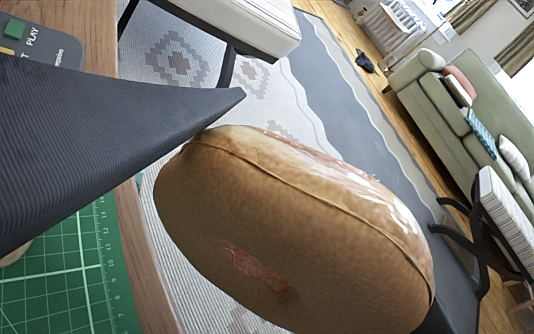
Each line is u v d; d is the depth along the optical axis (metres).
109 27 0.217
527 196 1.277
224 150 0.053
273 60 0.666
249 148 0.055
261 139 0.059
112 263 0.091
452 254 0.964
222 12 0.534
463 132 1.573
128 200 0.129
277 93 1.075
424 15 2.844
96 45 0.193
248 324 0.331
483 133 1.641
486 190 0.972
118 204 0.122
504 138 1.760
